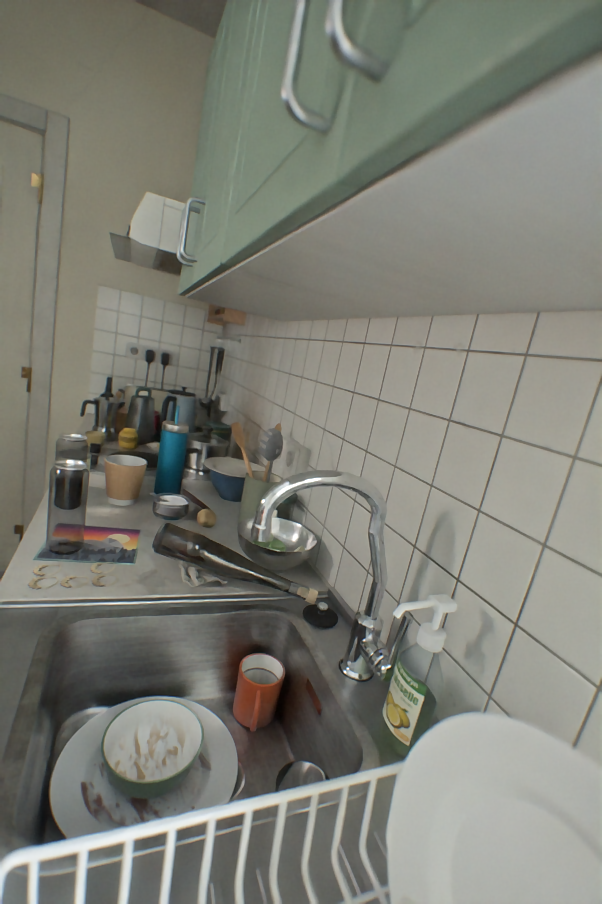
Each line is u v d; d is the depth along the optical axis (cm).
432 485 63.6
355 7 26.9
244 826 33.7
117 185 185.6
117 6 168.2
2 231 175.5
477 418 56.7
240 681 71.1
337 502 90.0
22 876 33.5
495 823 28.8
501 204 25.0
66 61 167.5
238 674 72.4
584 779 23.5
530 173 21.0
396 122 21.0
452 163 21.7
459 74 16.9
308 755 63.8
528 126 17.6
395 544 70.5
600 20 12.1
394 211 29.5
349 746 55.2
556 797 24.9
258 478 115.5
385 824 43.8
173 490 119.9
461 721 31.2
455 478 59.4
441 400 63.5
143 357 205.0
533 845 26.4
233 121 64.3
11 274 180.8
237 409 175.0
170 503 107.5
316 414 103.8
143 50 175.6
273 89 44.0
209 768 61.7
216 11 167.4
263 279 66.7
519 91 16.0
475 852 29.6
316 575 93.3
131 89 177.9
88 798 54.5
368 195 27.7
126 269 196.0
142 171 187.6
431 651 50.3
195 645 73.3
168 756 62.2
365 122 24.1
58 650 61.6
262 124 47.0
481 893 28.5
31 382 193.4
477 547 54.6
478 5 16.2
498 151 19.8
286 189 36.6
